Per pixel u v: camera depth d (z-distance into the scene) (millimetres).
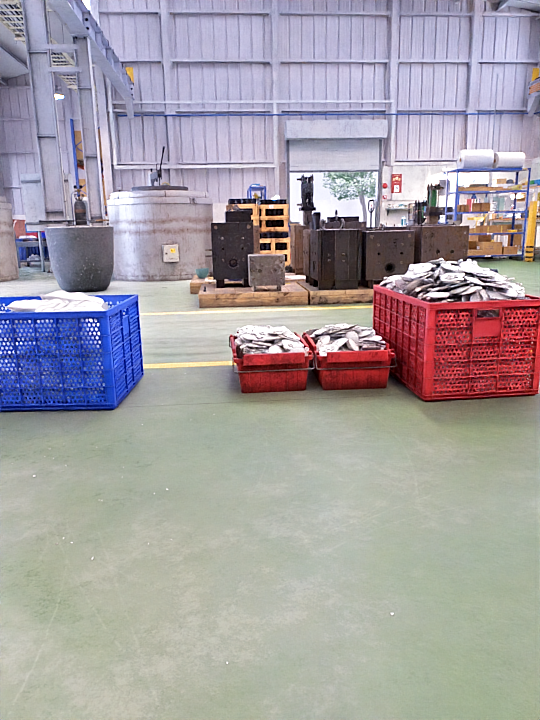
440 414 2366
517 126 15885
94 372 2469
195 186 15564
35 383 2482
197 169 15440
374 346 2685
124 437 2178
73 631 1132
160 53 14698
